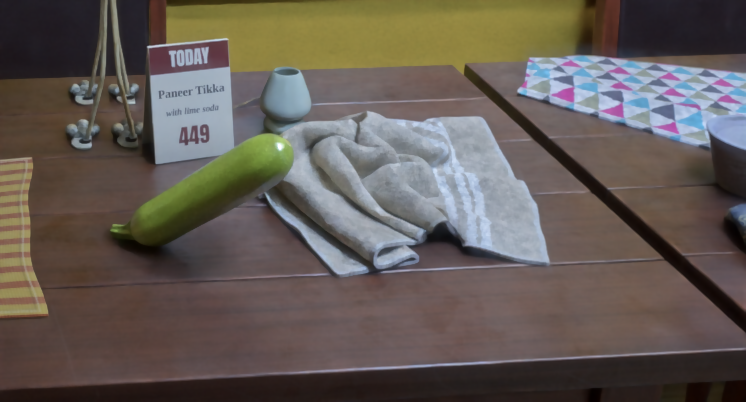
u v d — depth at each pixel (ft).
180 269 2.883
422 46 6.415
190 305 2.704
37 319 2.648
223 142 3.633
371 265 2.871
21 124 3.946
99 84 3.662
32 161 3.598
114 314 2.666
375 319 2.632
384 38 6.376
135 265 2.907
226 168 2.772
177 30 6.257
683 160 3.561
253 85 4.344
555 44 6.476
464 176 3.326
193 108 3.583
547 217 3.163
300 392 2.439
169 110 3.557
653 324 2.597
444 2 6.317
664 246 3.025
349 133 3.373
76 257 2.954
